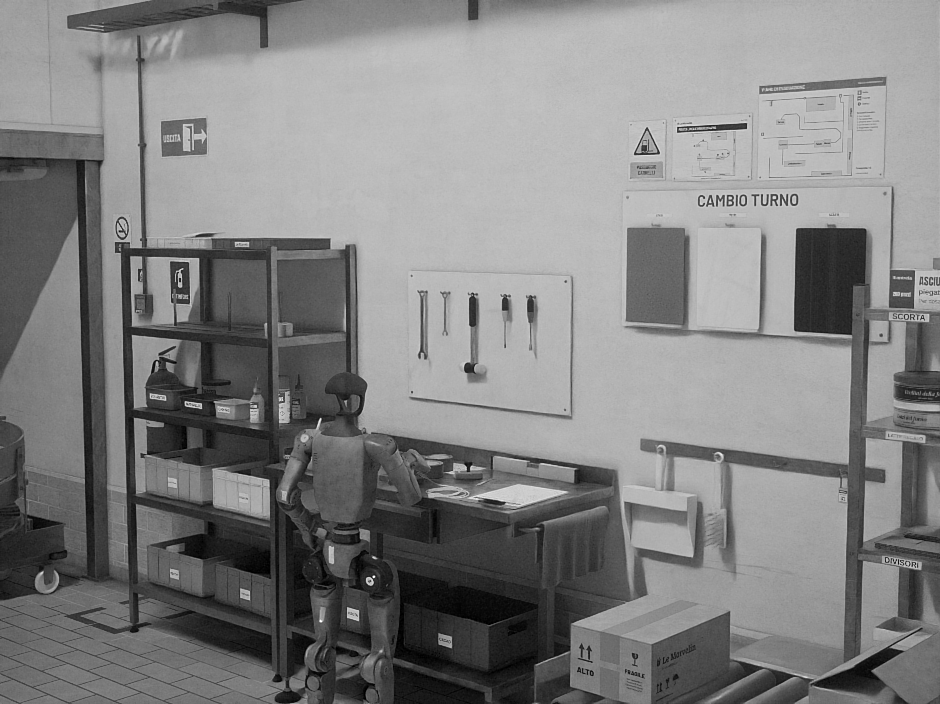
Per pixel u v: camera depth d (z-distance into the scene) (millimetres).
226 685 5239
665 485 4542
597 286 4673
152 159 6344
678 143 4413
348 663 5499
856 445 3642
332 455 4314
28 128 6289
